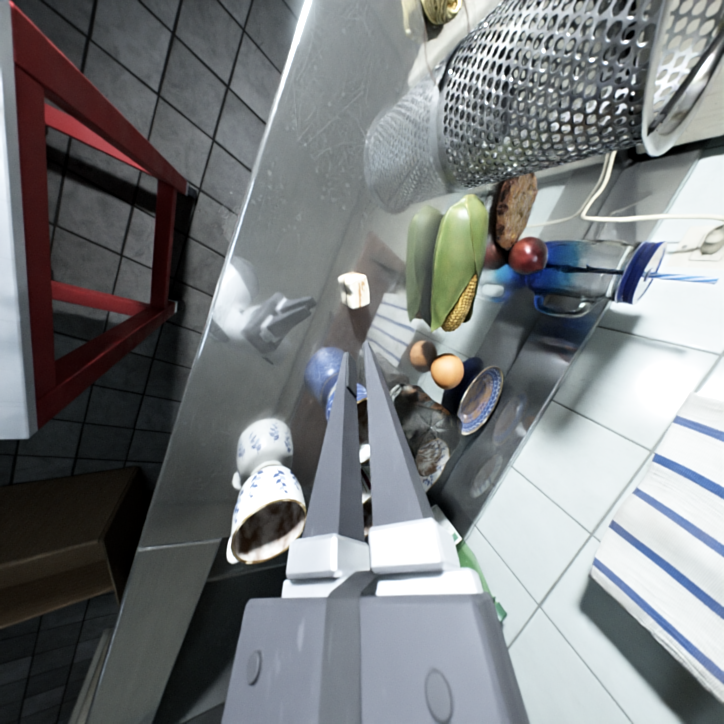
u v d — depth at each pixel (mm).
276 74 743
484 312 372
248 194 173
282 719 58
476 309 359
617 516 258
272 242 192
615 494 341
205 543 270
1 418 248
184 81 656
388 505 88
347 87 178
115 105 614
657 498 241
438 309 275
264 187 176
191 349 910
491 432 486
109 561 769
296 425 272
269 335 219
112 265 721
